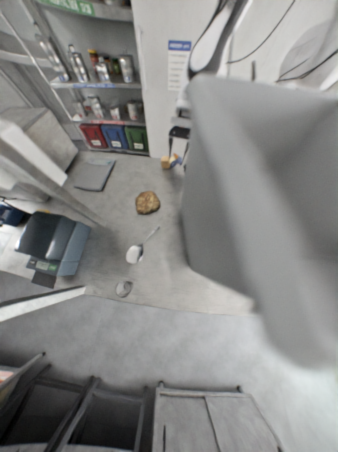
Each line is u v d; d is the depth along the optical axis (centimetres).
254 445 54.5
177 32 57.4
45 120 36.9
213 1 49.4
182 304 34.7
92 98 109.8
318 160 19.4
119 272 37.2
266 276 5.3
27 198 42.3
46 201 45.5
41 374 75.9
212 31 20.1
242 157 7.1
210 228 15.3
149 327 102.0
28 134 32.9
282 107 16.4
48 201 45.5
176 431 55.5
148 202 43.2
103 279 36.1
